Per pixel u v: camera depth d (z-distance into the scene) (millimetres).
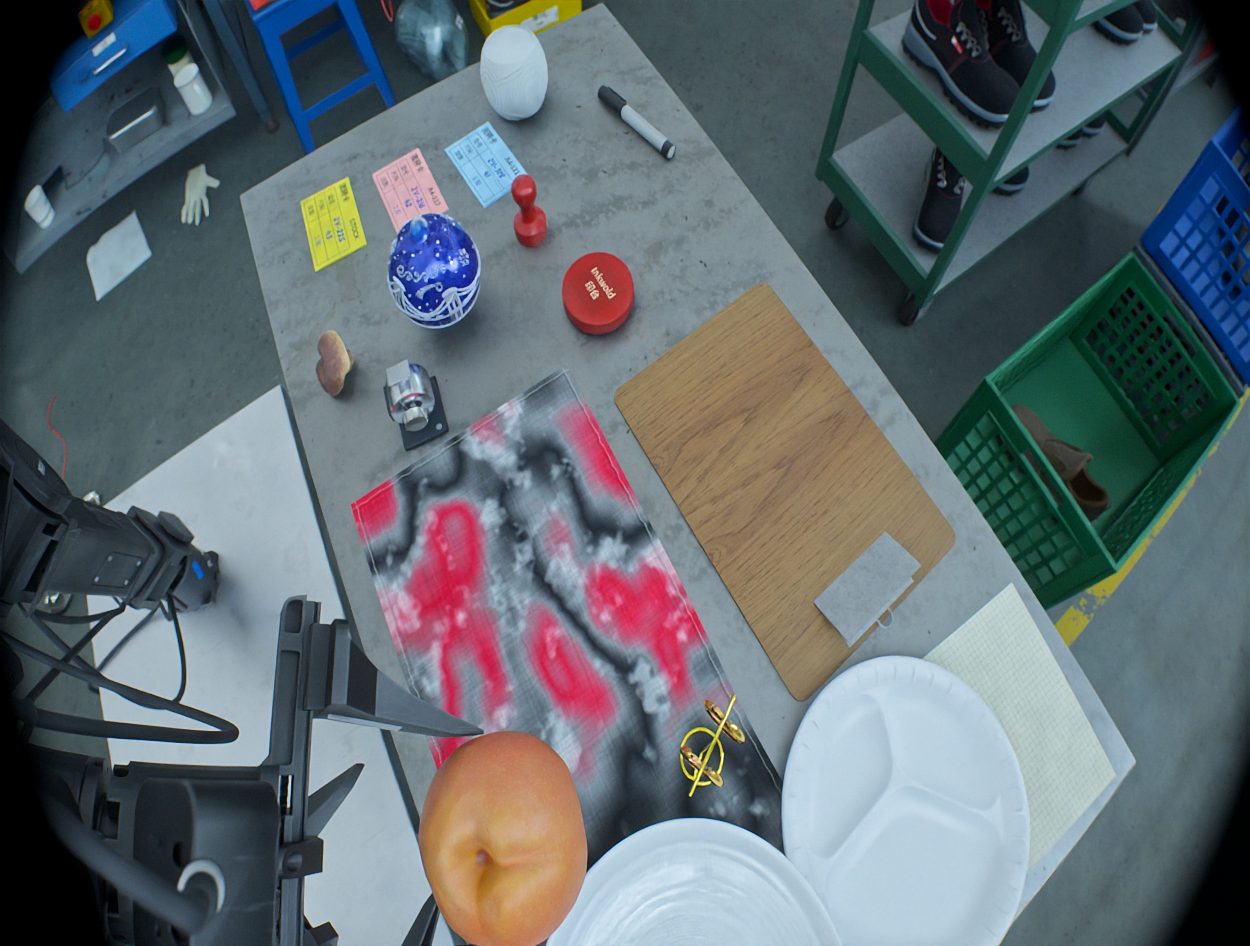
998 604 554
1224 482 1401
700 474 602
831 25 2042
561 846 244
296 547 675
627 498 596
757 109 1875
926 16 1142
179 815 135
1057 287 1626
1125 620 1280
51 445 1463
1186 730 1181
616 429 625
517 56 735
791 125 1849
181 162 1846
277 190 756
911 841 478
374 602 560
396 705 251
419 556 575
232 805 141
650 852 465
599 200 739
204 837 131
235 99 1952
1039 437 1354
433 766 508
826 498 592
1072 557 1326
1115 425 1451
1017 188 1443
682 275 696
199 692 613
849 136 1833
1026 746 507
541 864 235
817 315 675
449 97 813
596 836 488
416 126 793
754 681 533
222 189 1789
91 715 1207
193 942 121
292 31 2083
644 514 589
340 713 246
